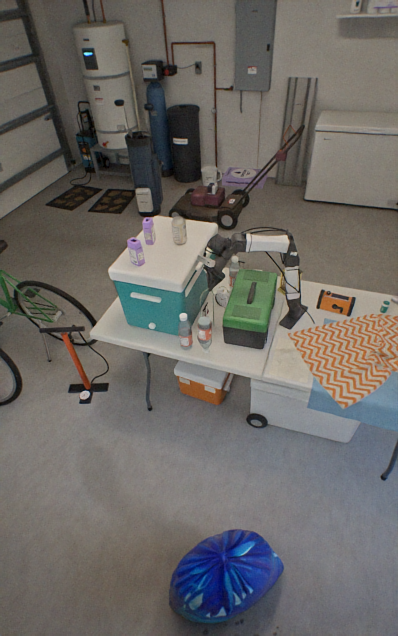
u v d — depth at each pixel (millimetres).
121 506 1958
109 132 4553
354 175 3913
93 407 2415
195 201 3994
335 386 1548
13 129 4303
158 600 1658
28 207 4599
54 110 4852
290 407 2041
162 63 4245
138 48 4357
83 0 3889
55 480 2078
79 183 5051
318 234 3790
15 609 1663
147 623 1603
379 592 1638
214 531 1848
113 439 2242
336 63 3822
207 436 2223
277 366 1646
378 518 1852
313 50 3813
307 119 4197
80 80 4854
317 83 3943
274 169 4795
